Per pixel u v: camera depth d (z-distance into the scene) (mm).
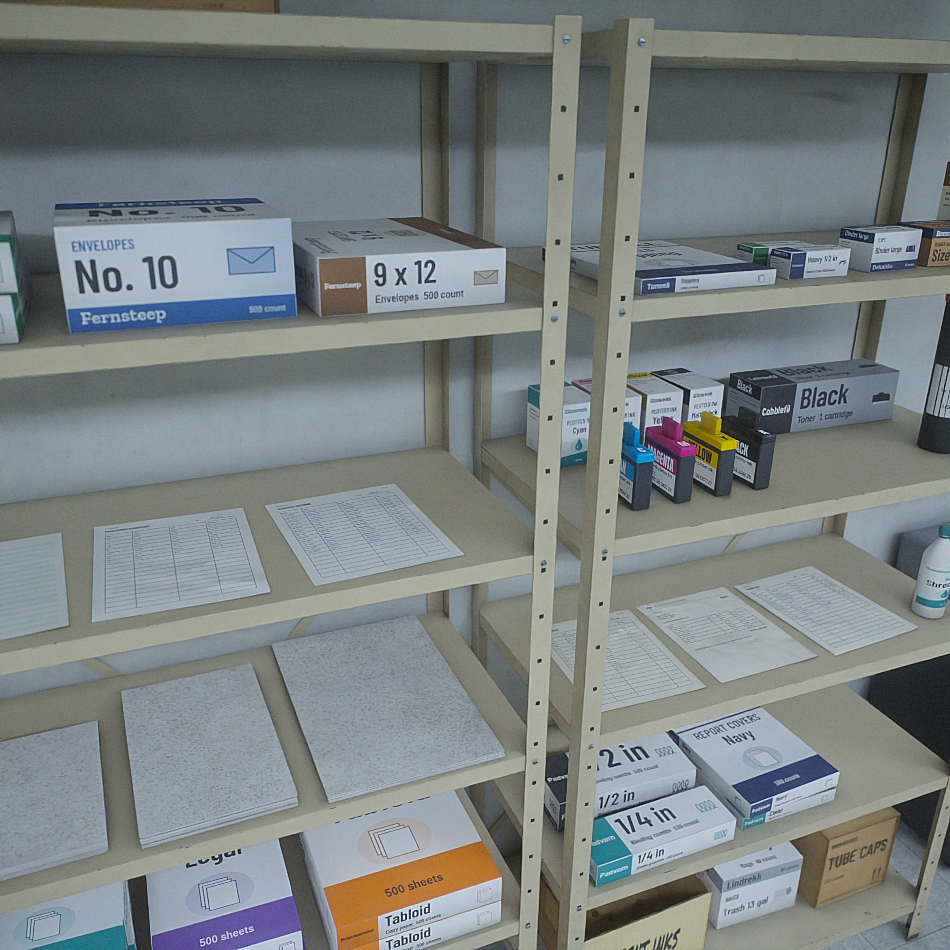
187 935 1413
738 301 1273
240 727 1457
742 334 1872
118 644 1110
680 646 1719
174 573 1234
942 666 2181
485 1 1445
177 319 1045
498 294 1173
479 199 1538
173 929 1423
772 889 1989
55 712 1520
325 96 1406
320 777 1366
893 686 2334
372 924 1452
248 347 1039
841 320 1958
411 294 1129
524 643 1724
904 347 2056
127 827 1286
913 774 1919
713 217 1745
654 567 2011
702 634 1757
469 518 1406
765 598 1881
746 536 2082
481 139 1497
